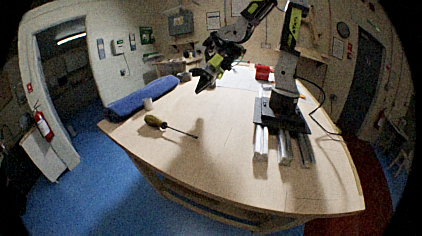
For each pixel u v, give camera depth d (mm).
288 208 146
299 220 241
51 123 643
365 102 831
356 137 1127
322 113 402
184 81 770
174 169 243
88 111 2583
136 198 860
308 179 183
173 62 1628
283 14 996
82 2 426
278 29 1169
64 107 2049
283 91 285
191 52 1843
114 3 894
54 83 1624
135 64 1809
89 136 1606
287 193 172
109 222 584
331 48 874
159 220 716
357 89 885
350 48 641
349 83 916
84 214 534
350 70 814
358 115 1027
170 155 277
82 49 2338
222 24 1463
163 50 2129
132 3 1167
